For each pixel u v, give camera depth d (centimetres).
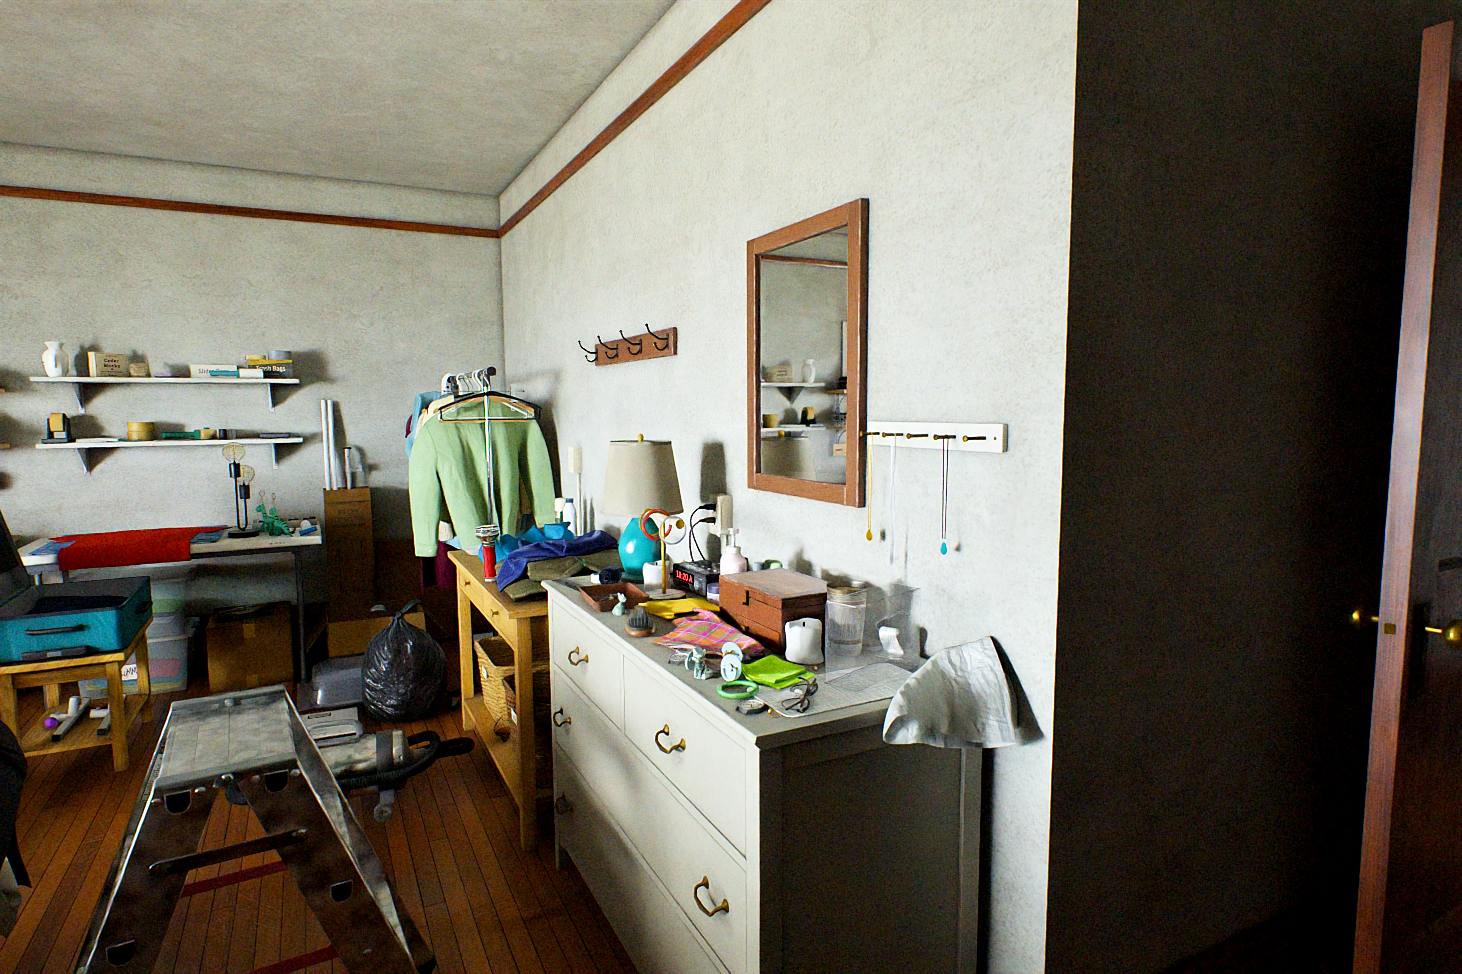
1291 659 166.5
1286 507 161.0
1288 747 168.8
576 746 214.0
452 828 262.1
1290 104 150.4
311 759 173.5
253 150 391.8
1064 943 141.3
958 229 148.7
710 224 237.6
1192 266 141.5
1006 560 142.4
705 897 144.5
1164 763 150.0
